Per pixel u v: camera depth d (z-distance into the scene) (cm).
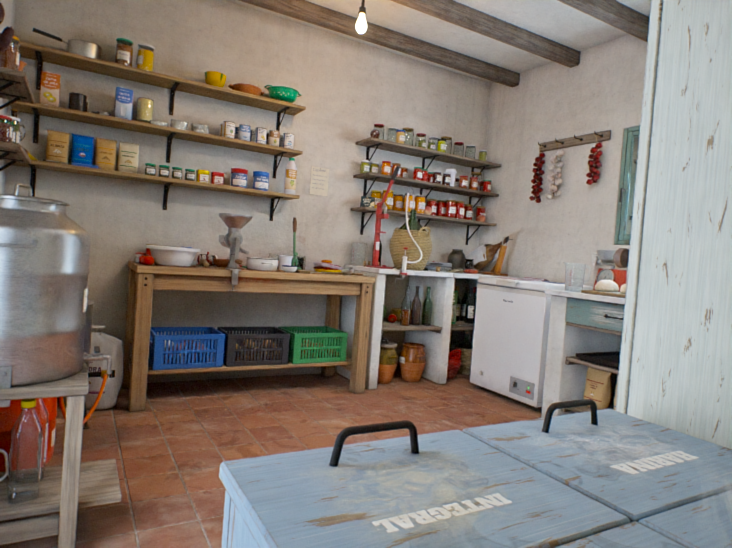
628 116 344.3
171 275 283.9
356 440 257.9
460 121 447.8
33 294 138.4
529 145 419.1
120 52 298.8
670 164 78.6
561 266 384.8
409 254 371.1
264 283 310.9
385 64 406.8
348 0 329.9
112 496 154.0
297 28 368.6
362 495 44.4
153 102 324.1
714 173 73.1
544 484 49.5
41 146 296.0
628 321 83.4
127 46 300.5
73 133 303.6
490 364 368.5
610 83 357.4
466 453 56.0
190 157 337.1
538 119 412.3
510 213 433.3
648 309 80.4
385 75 407.4
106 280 316.5
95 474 167.1
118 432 244.7
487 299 374.9
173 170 332.4
